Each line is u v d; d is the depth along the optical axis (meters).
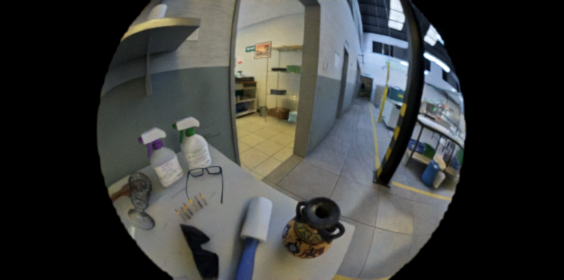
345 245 0.192
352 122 3.714
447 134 0.924
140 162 0.312
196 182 0.340
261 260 0.169
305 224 0.164
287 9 2.104
